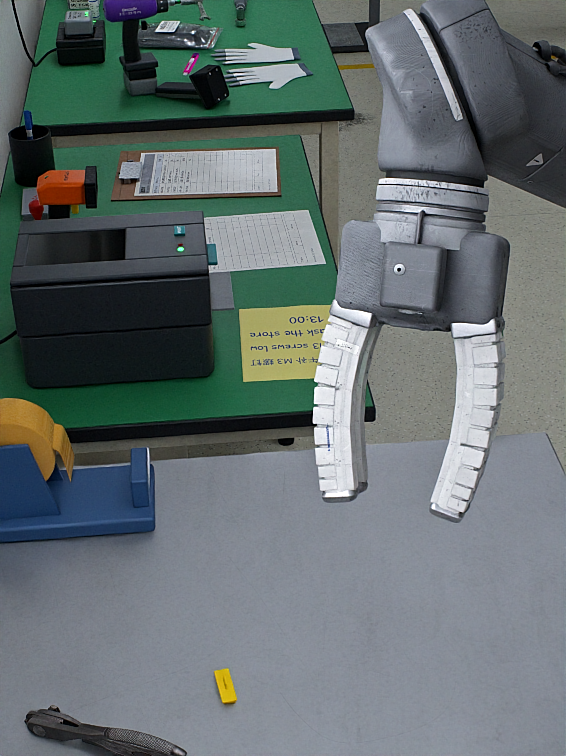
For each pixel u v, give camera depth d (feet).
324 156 9.187
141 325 5.830
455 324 2.268
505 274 2.342
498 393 2.290
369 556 4.720
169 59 9.835
